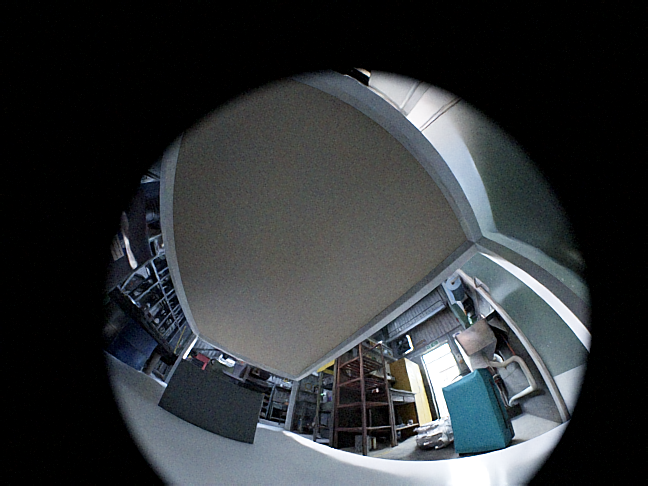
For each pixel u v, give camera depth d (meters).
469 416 0.496
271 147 0.169
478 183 0.176
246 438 0.256
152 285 0.998
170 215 0.193
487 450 0.283
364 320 0.680
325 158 0.216
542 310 0.182
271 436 0.465
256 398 0.361
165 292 1.456
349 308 0.623
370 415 1.802
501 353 0.788
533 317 0.245
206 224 0.293
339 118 0.126
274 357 1.046
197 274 0.446
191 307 0.621
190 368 0.250
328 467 0.207
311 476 0.149
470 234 0.299
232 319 0.701
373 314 0.648
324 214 0.341
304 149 0.191
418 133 0.121
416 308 4.675
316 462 0.234
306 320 0.689
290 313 0.653
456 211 0.272
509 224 0.178
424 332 3.950
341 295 0.570
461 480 0.066
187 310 0.605
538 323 0.219
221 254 0.398
